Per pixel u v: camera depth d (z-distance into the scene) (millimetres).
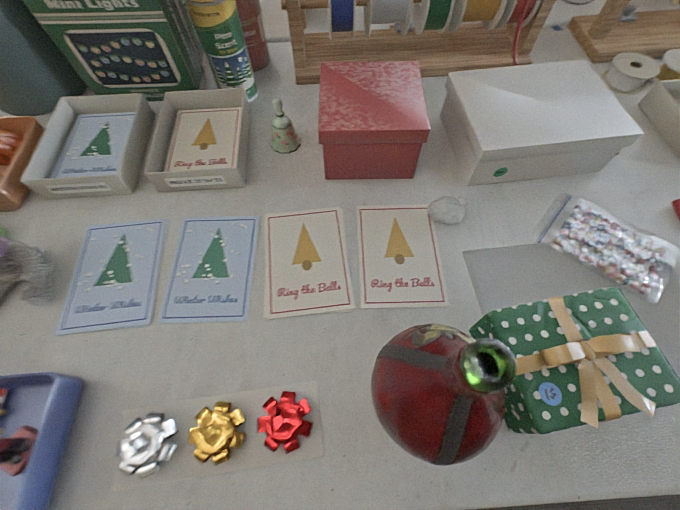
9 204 456
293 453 325
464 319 387
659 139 518
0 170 500
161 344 378
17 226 457
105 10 453
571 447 326
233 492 312
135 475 318
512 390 308
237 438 317
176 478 317
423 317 389
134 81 542
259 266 423
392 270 417
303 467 321
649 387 293
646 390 292
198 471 319
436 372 240
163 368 366
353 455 325
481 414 241
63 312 395
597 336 315
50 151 492
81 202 475
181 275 417
